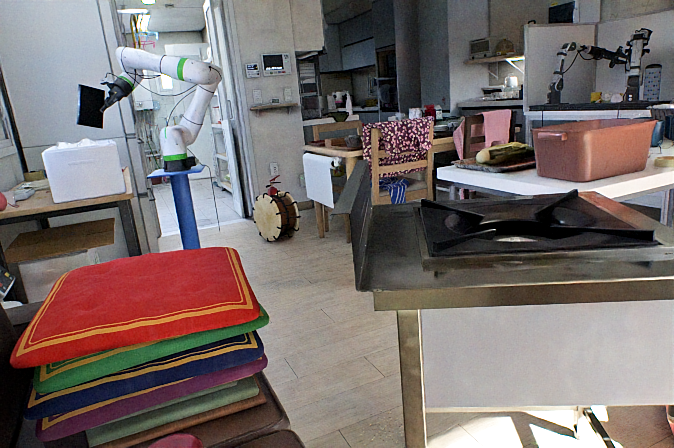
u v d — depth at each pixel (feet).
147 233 11.269
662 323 2.469
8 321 3.754
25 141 9.898
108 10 10.037
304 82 20.749
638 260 2.571
